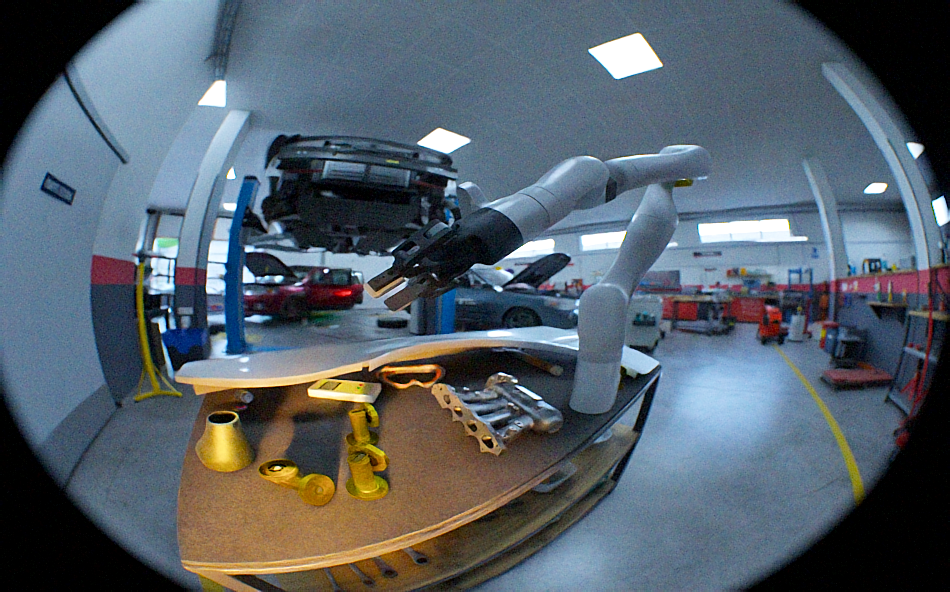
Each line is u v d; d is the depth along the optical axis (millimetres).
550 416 367
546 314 4252
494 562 294
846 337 874
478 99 2536
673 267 6709
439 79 2120
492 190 5991
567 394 556
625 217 7475
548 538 393
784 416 730
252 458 211
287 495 162
